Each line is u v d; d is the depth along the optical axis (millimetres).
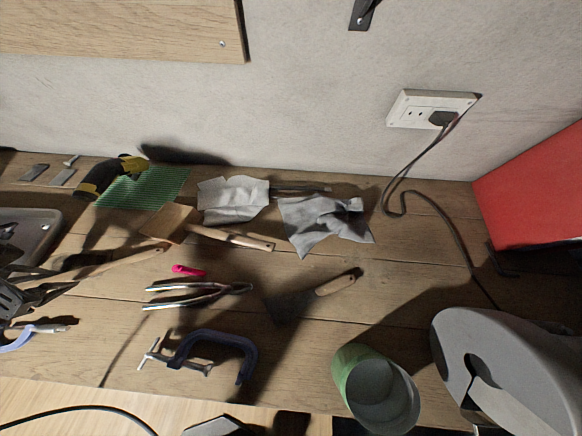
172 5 267
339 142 499
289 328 386
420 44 296
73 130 544
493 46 291
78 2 272
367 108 403
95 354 361
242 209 535
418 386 340
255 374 347
